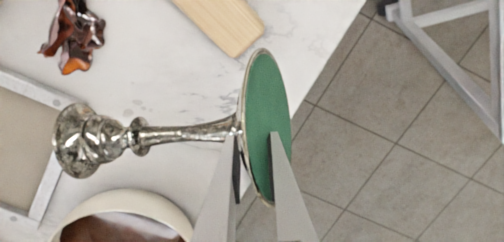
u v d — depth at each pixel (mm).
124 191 509
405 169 1631
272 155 218
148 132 258
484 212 1724
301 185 1657
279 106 256
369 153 1599
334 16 457
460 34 1409
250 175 209
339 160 1610
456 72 913
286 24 460
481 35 1412
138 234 570
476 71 1465
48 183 530
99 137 261
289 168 208
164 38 465
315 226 1745
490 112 779
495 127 757
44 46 435
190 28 460
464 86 865
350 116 1531
